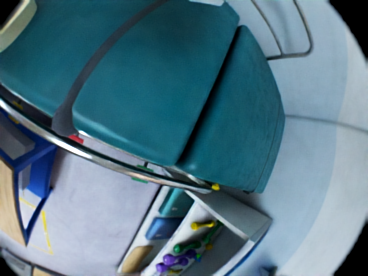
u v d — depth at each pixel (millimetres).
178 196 789
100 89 117
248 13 244
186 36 153
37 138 331
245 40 239
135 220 852
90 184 641
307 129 531
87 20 76
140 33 120
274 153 503
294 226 365
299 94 455
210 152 223
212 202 540
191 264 755
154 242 855
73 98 101
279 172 644
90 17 76
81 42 86
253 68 269
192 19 149
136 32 117
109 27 97
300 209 392
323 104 327
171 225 822
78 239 592
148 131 157
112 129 134
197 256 686
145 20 116
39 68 63
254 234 286
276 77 495
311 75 279
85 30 81
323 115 380
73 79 96
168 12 126
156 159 176
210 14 164
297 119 624
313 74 263
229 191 925
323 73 198
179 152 191
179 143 185
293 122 653
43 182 361
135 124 147
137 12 105
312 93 357
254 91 281
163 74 151
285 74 425
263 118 338
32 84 64
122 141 145
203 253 760
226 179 276
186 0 131
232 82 227
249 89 265
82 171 605
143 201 860
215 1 147
